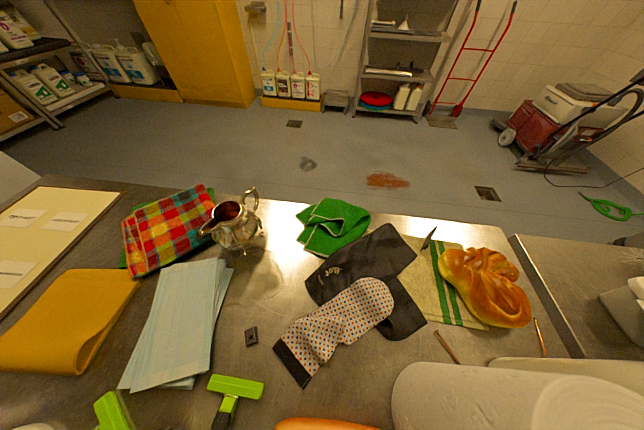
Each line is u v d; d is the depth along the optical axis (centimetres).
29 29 206.0
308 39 232.7
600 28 197.3
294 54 246.3
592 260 43.5
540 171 204.9
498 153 222.9
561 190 187.5
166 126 231.5
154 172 181.4
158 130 225.5
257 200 38.9
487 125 263.9
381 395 26.9
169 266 37.0
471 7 196.7
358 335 31.0
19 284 33.7
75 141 206.4
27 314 30.3
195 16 193.6
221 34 202.6
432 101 269.9
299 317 32.5
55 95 220.9
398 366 28.9
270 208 46.7
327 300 33.8
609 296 38.6
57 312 30.6
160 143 209.9
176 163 190.5
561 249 45.0
